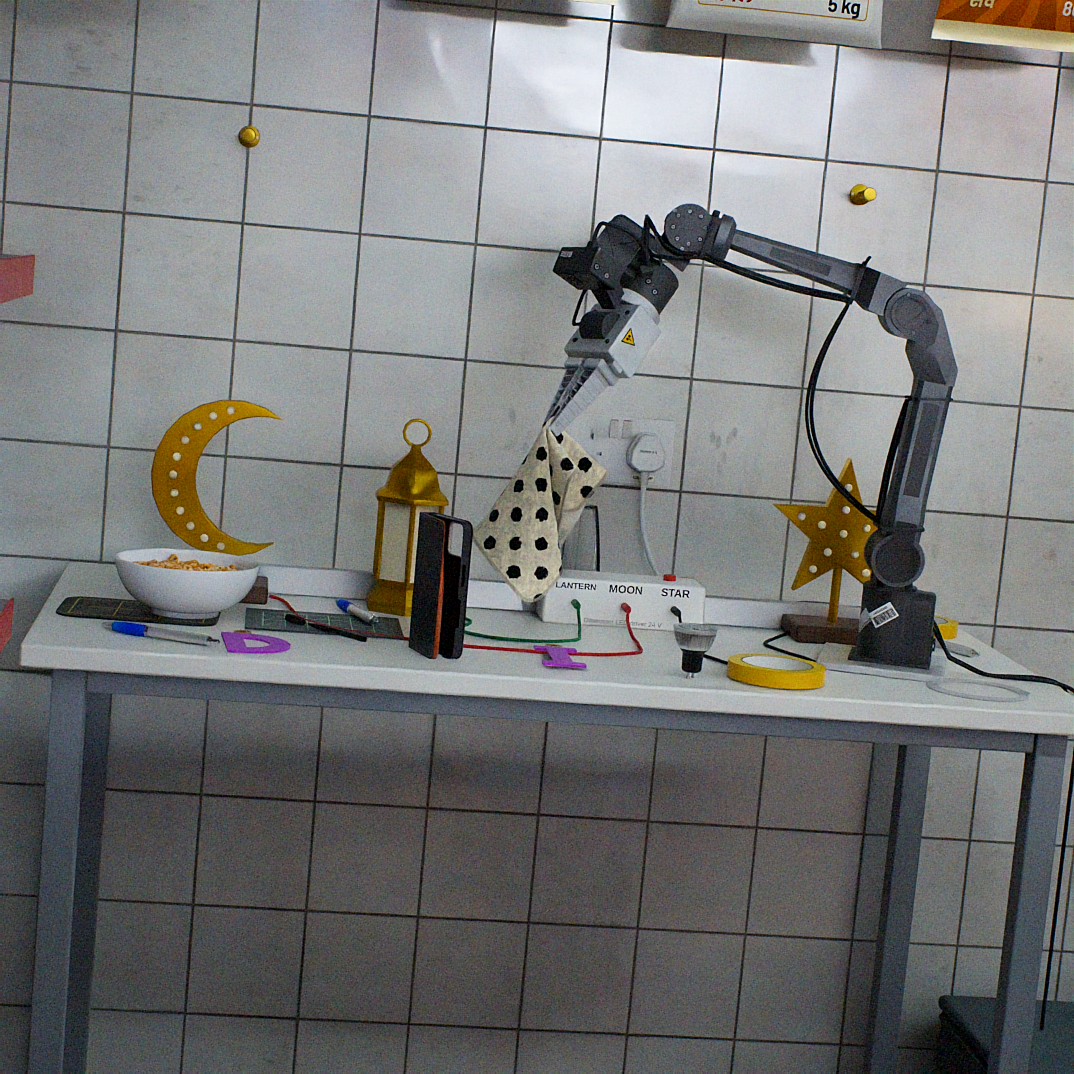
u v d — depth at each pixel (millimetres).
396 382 2993
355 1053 3110
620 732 3091
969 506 3104
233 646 2463
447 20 2938
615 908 3124
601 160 2984
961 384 3079
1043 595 3133
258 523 2998
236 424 2977
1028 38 2824
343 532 3012
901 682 2630
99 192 2918
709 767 3112
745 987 3161
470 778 3076
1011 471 3104
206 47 2909
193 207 2934
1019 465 3104
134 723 3015
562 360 3014
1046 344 3085
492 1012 3124
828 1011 3179
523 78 2959
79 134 2906
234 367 2967
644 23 2967
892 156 3027
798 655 2732
